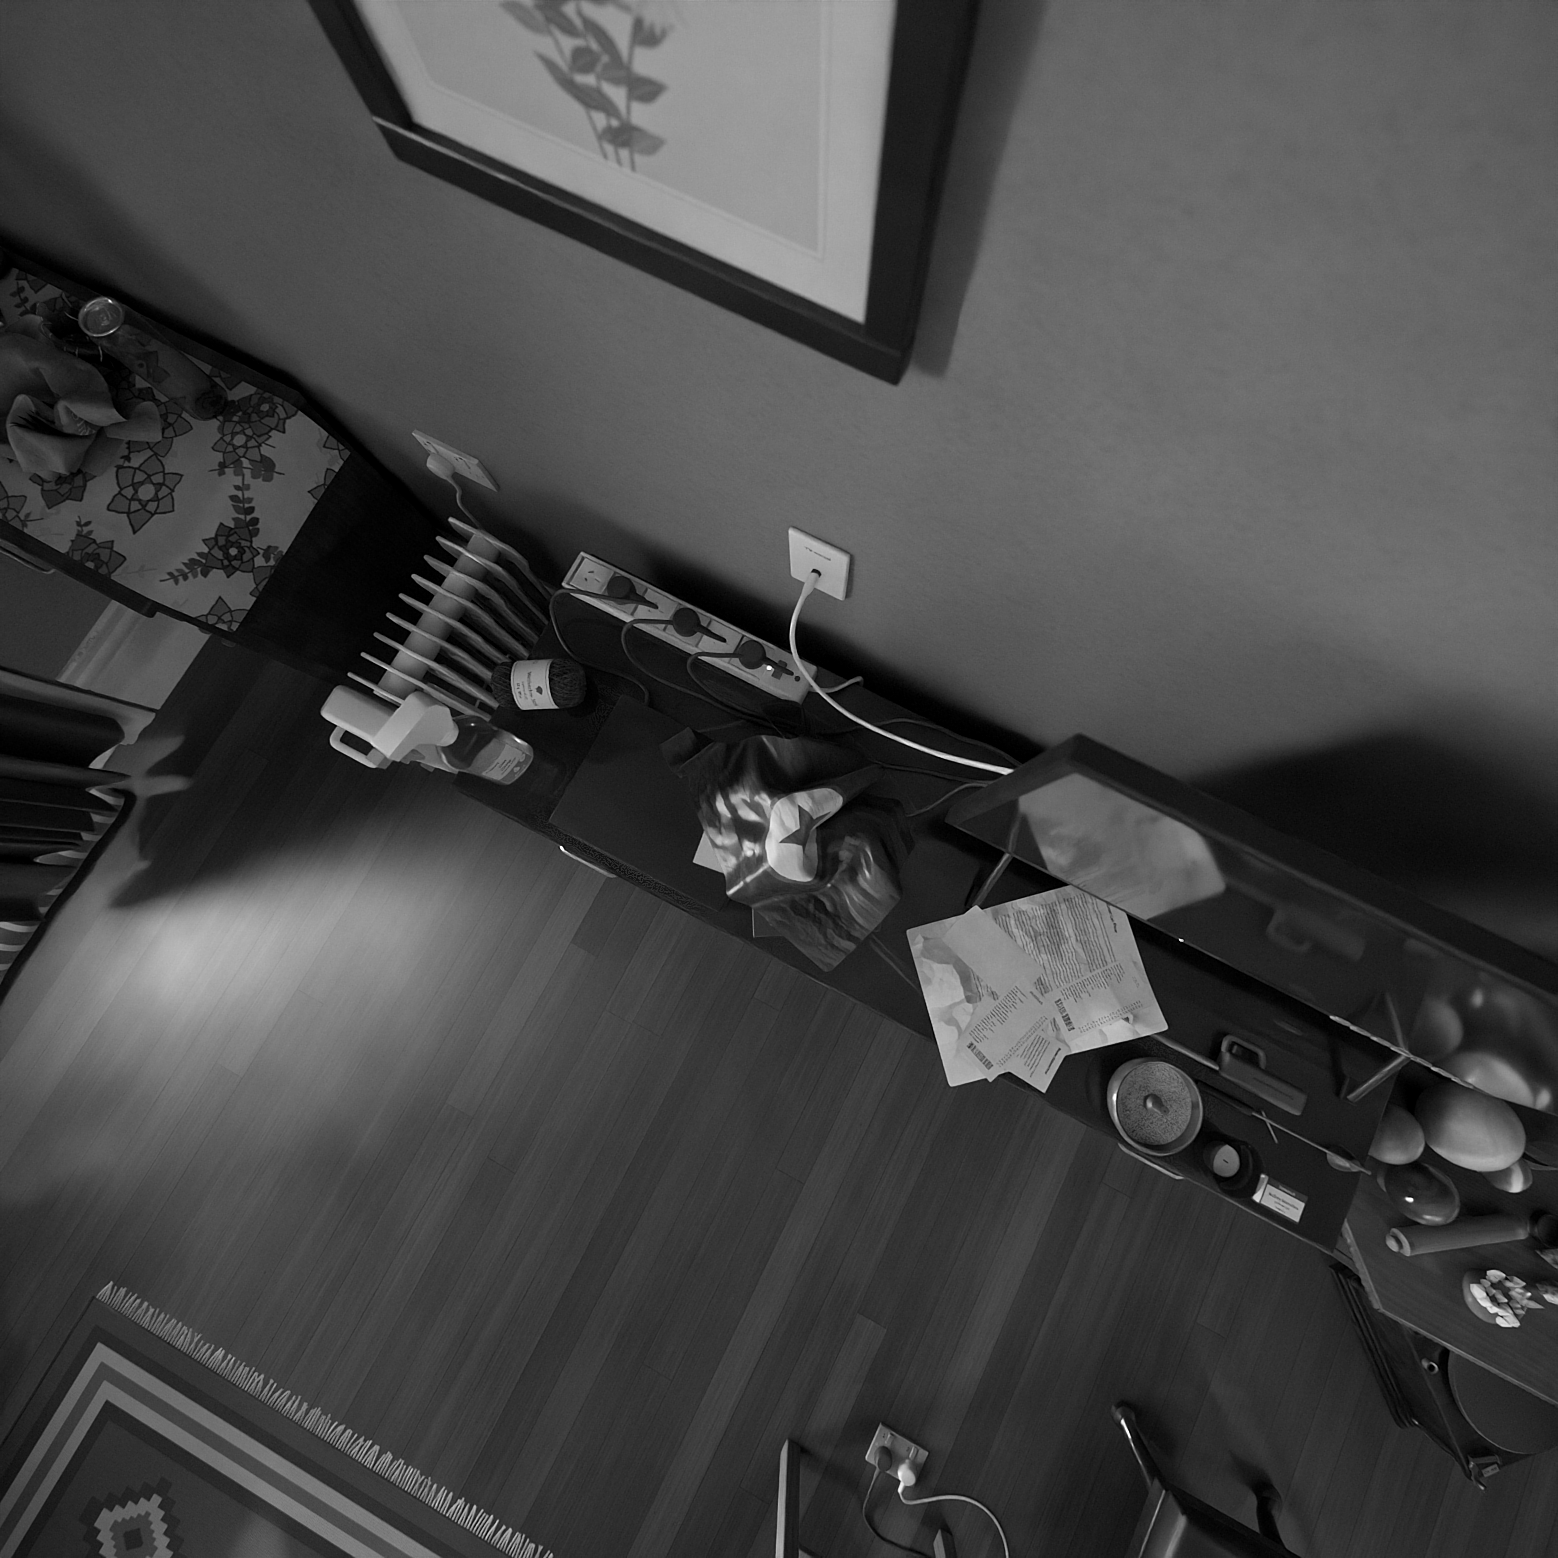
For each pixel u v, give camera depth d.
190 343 1.111
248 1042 1.679
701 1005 1.694
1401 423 0.356
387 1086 1.663
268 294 0.879
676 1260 1.601
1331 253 0.304
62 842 1.627
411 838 1.760
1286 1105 0.899
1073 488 0.512
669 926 1.725
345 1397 1.555
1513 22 0.223
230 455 1.071
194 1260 1.601
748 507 0.786
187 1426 1.541
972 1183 1.628
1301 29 0.247
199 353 1.108
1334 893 0.468
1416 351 0.323
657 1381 1.561
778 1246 1.606
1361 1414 1.550
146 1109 1.654
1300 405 0.373
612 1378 1.562
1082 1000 0.939
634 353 0.619
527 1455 1.537
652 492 0.873
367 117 0.509
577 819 0.935
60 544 1.054
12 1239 1.608
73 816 1.624
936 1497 1.518
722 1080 1.665
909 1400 1.555
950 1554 1.459
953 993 0.942
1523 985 0.458
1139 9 0.262
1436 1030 0.674
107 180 0.802
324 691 1.823
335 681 1.467
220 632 1.181
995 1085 1.664
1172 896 0.687
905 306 0.407
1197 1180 0.909
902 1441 1.534
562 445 0.873
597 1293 1.590
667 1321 1.580
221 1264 1.600
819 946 0.926
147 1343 1.568
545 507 1.125
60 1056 1.674
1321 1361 1.567
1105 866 0.706
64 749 1.613
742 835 0.911
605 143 0.415
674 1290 1.591
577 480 0.955
